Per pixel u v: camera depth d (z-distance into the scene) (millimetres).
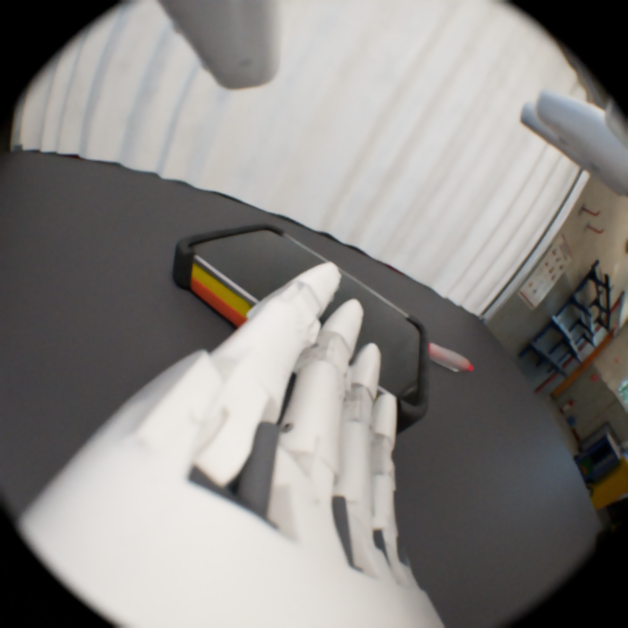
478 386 288
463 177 411
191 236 166
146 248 185
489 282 596
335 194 431
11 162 144
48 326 86
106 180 249
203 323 157
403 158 397
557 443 288
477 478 151
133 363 108
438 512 114
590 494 1279
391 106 326
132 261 163
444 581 72
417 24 200
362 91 309
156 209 248
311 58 257
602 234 1002
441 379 252
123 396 92
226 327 165
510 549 93
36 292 91
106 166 291
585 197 817
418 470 139
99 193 214
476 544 96
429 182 421
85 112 232
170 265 185
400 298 395
